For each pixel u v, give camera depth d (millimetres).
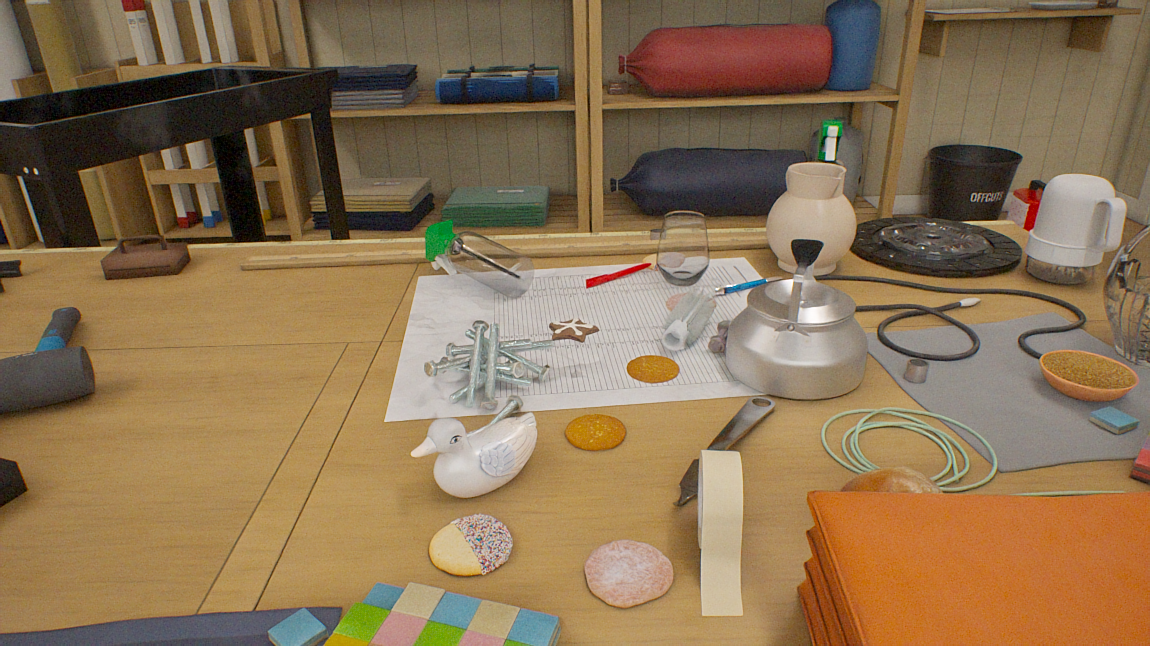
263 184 3401
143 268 1332
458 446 728
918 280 1230
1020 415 862
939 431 828
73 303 1242
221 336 1113
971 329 1046
